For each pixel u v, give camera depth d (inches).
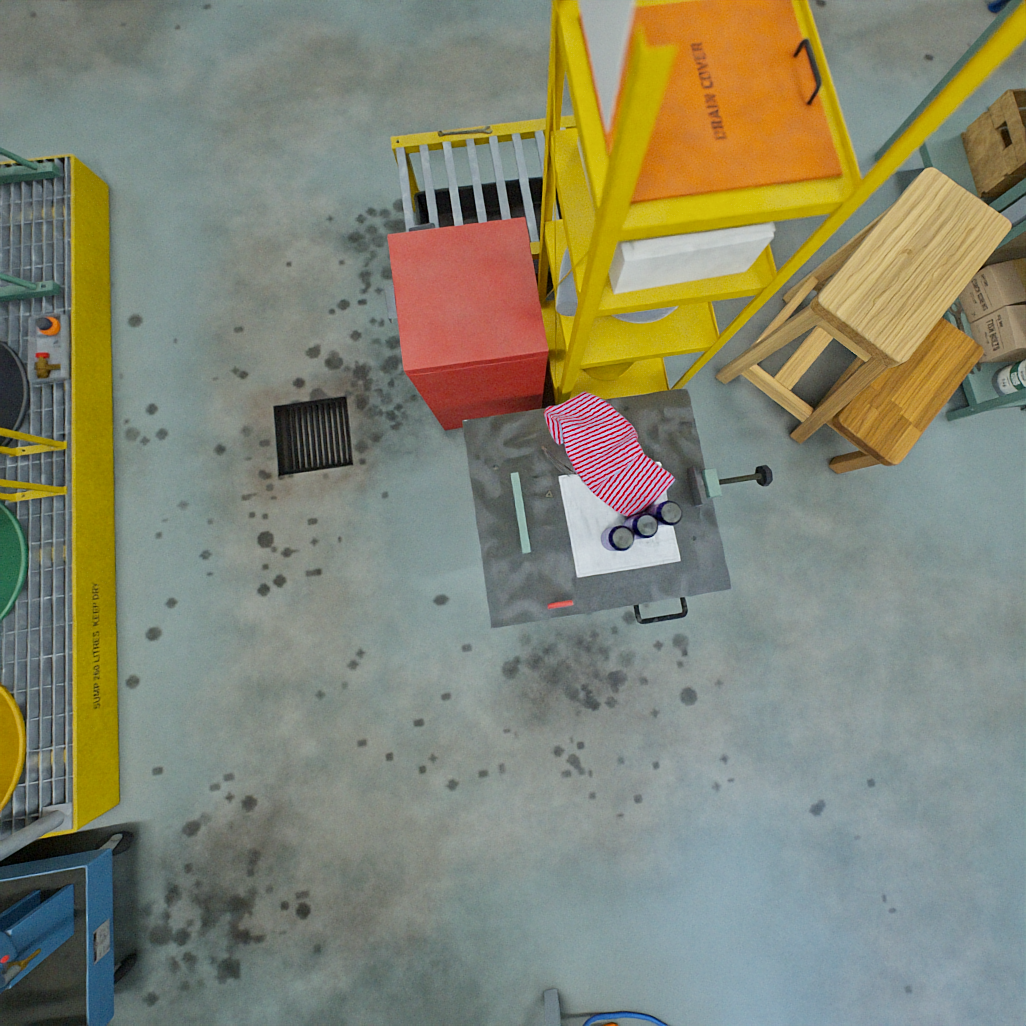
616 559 41.45
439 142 61.57
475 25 78.76
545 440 43.13
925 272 46.19
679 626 63.54
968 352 58.88
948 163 66.76
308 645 62.40
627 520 40.36
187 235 71.73
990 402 62.36
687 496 42.50
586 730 61.24
